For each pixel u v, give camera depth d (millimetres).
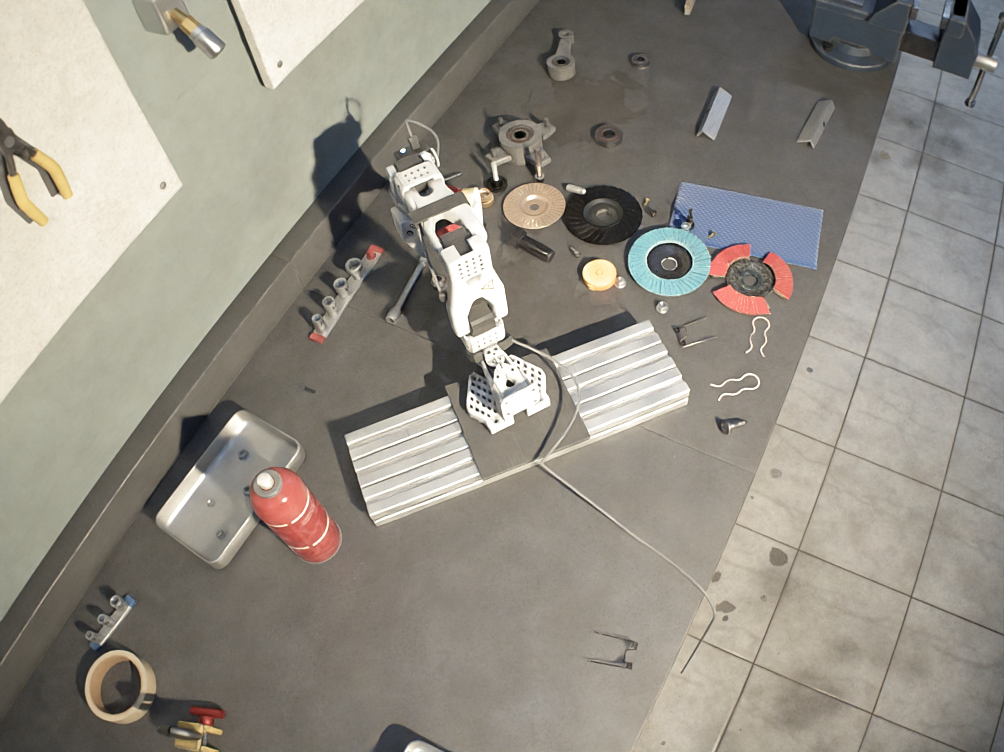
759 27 1492
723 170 1295
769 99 1378
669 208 1261
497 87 1454
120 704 931
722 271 1176
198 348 1121
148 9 786
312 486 1069
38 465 916
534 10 1575
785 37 1470
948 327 2124
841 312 2183
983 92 2617
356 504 1050
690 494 1013
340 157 1267
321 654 949
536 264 1227
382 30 1228
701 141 1334
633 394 1050
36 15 658
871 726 1618
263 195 1133
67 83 724
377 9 1194
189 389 1086
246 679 939
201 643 967
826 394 2057
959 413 1985
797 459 1972
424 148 1030
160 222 968
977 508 1846
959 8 1243
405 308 1207
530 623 948
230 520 1042
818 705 1659
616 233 1231
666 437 1059
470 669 925
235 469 1081
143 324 1007
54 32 684
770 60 1435
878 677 1672
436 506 1038
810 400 2053
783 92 1385
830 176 1270
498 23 1475
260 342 1195
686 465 1034
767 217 1232
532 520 1016
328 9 1040
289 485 875
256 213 1134
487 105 1429
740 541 1879
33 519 934
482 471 1007
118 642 974
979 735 1569
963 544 1804
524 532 1009
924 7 2903
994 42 1262
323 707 915
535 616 952
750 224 1228
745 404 1071
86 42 723
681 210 1250
